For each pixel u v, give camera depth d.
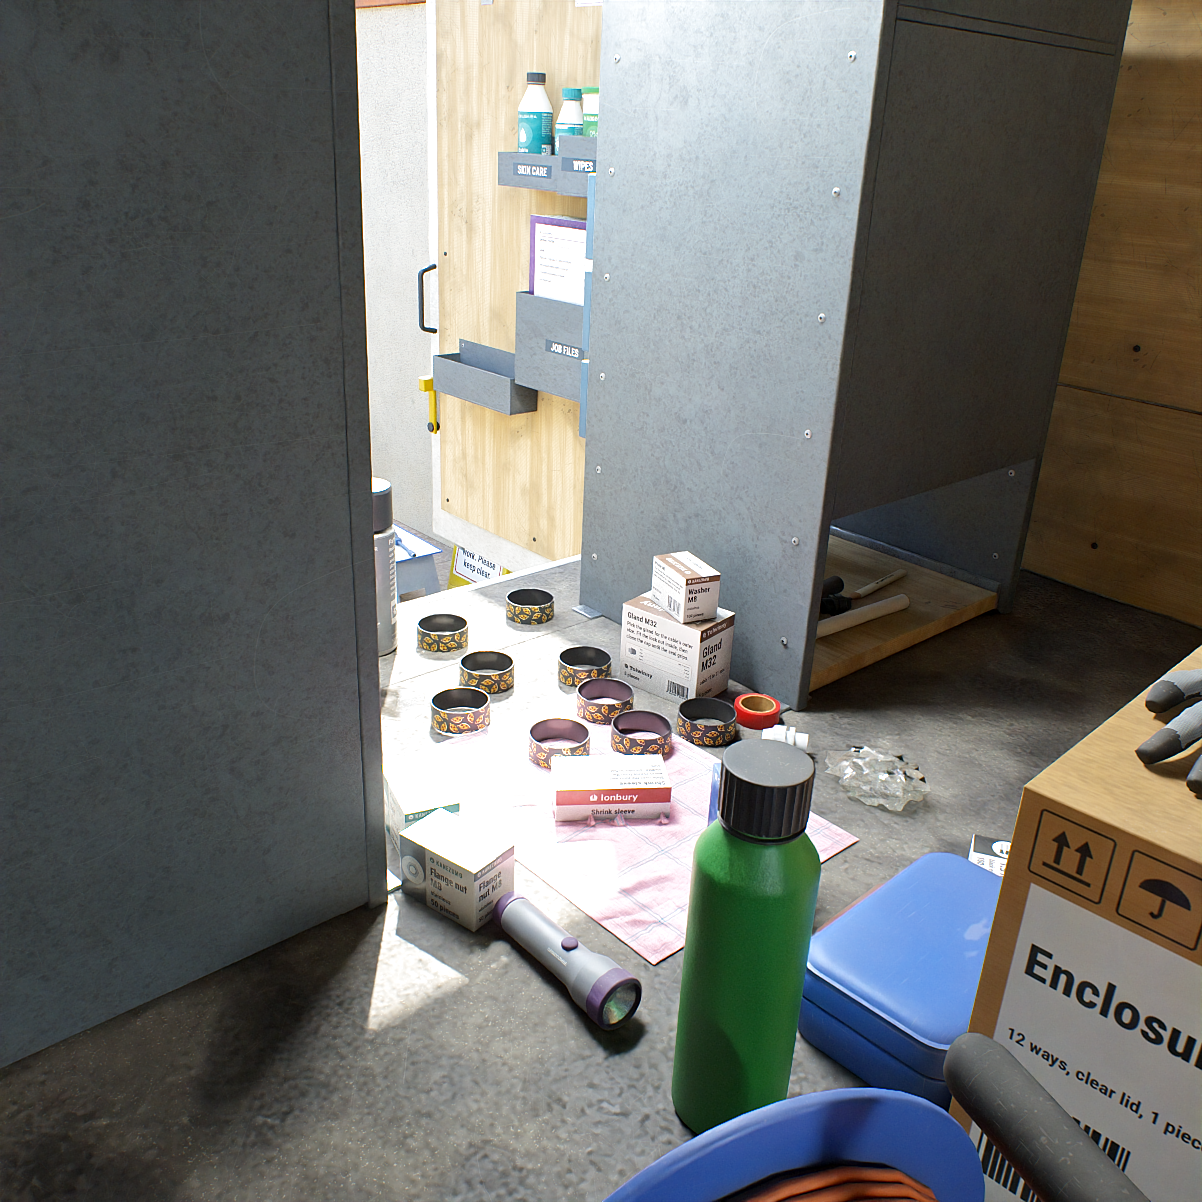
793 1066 0.795
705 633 1.244
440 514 2.641
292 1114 0.739
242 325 0.697
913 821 1.087
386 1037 0.805
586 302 1.388
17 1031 0.749
